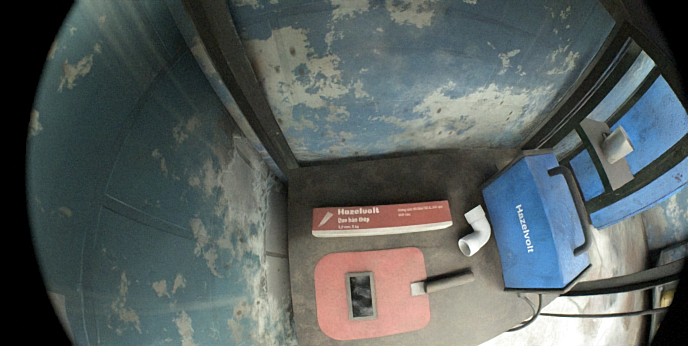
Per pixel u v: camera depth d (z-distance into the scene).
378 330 0.328
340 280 0.381
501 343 0.423
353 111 0.385
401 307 0.352
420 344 0.310
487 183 0.431
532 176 0.283
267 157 0.489
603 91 0.213
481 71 0.301
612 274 0.420
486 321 0.320
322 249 0.414
